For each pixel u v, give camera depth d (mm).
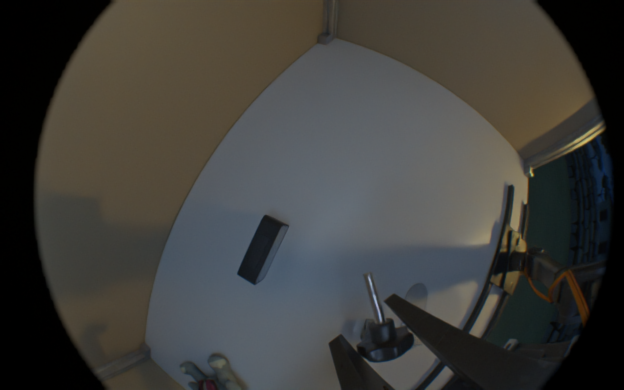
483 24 172
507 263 323
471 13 167
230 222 376
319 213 383
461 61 342
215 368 252
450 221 382
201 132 337
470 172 410
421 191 396
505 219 375
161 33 105
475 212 387
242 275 287
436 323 51
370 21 388
